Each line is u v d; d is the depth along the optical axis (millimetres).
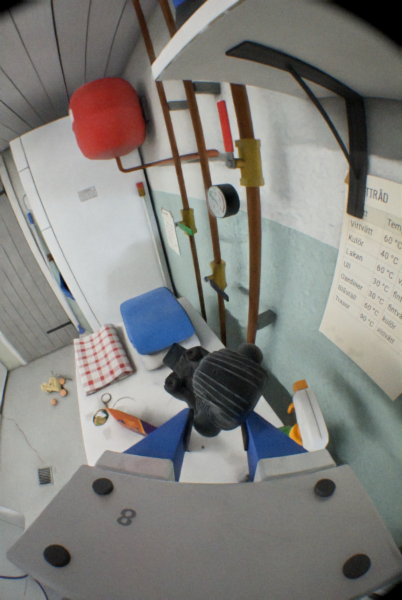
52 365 1843
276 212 320
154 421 446
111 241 1051
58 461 1104
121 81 390
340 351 292
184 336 533
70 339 1997
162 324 538
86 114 433
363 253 190
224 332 641
